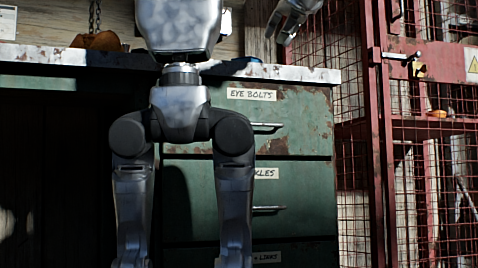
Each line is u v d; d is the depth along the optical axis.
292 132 1.655
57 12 2.007
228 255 1.233
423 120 1.901
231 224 1.273
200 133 1.257
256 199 1.586
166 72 1.276
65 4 2.021
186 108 1.239
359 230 2.413
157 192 1.500
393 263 1.715
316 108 1.696
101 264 1.938
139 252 1.280
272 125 1.582
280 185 1.619
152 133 1.257
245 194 1.270
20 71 1.423
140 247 1.282
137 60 1.488
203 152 1.543
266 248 1.579
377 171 1.762
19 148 1.935
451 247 2.558
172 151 1.511
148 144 1.281
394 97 2.570
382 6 1.819
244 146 1.253
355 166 2.400
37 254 1.914
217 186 1.280
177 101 1.242
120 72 1.515
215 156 1.327
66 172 1.985
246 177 1.279
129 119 1.256
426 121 1.923
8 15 1.940
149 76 1.541
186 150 1.526
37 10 1.981
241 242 1.278
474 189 2.688
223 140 1.253
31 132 1.957
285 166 1.633
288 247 1.605
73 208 1.979
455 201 2.366
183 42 1.257
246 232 1.279
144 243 1.283
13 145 1.928
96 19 2.008
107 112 1.986
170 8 1.262
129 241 1.282
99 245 2.073
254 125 1.563
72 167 1.995
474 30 2.783
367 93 1.799
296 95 1.675
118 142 1.257
